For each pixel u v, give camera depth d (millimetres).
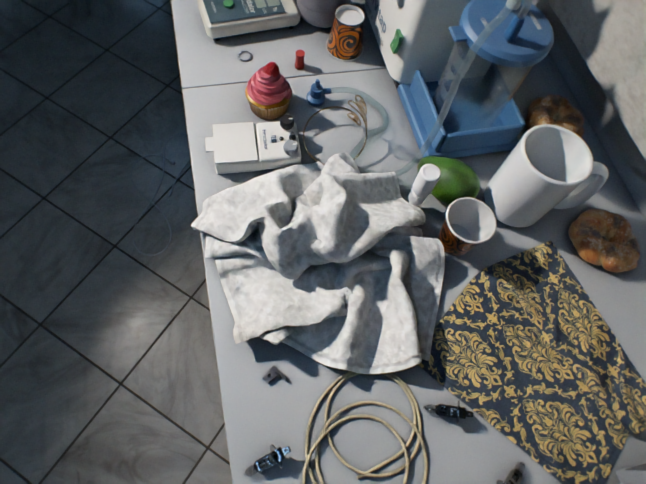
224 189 598
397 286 511
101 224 1529
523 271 585
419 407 503
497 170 595
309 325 526
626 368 542
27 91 1734
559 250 605
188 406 1313
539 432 501
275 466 465
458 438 493
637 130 567
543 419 508
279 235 489
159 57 1866
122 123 1711
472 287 569
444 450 486
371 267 537
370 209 555
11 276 1427
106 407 1292
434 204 618
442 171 580
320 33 738
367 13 729
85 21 1914
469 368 525
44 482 1201
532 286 577
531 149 580
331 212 500
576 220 606
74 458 1231
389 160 642
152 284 1457
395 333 517
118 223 1536
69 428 1261
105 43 1872
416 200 579
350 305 511
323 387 503
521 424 503
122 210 1558
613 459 497
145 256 1495
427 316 544
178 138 1705
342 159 587
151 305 1428
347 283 538
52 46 1840
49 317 1384
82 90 1760
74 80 1777
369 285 552
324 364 507
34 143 1639
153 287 1453
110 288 1439
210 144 595
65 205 1547
